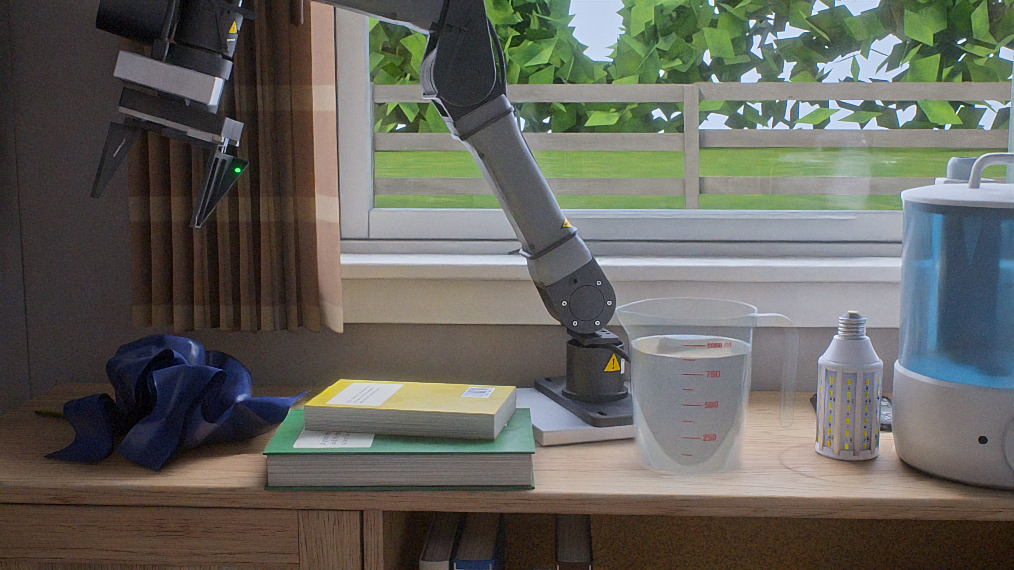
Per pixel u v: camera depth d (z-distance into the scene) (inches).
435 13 46.50
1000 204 40.13
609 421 47.74
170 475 43.65
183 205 53.51
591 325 49.82
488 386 47.29
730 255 58.17
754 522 57.10
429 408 43.91
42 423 50.71
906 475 43.53
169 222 54.00
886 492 41.65
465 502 41.92
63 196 57.39
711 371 42.57
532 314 56.46
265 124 52.53
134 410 46.62
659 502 41.52
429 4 46.40
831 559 57.16
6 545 43.66
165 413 45.62
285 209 53.22
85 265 57.83
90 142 56.92
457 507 41.96
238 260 54.12
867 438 45.32
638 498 41.55
